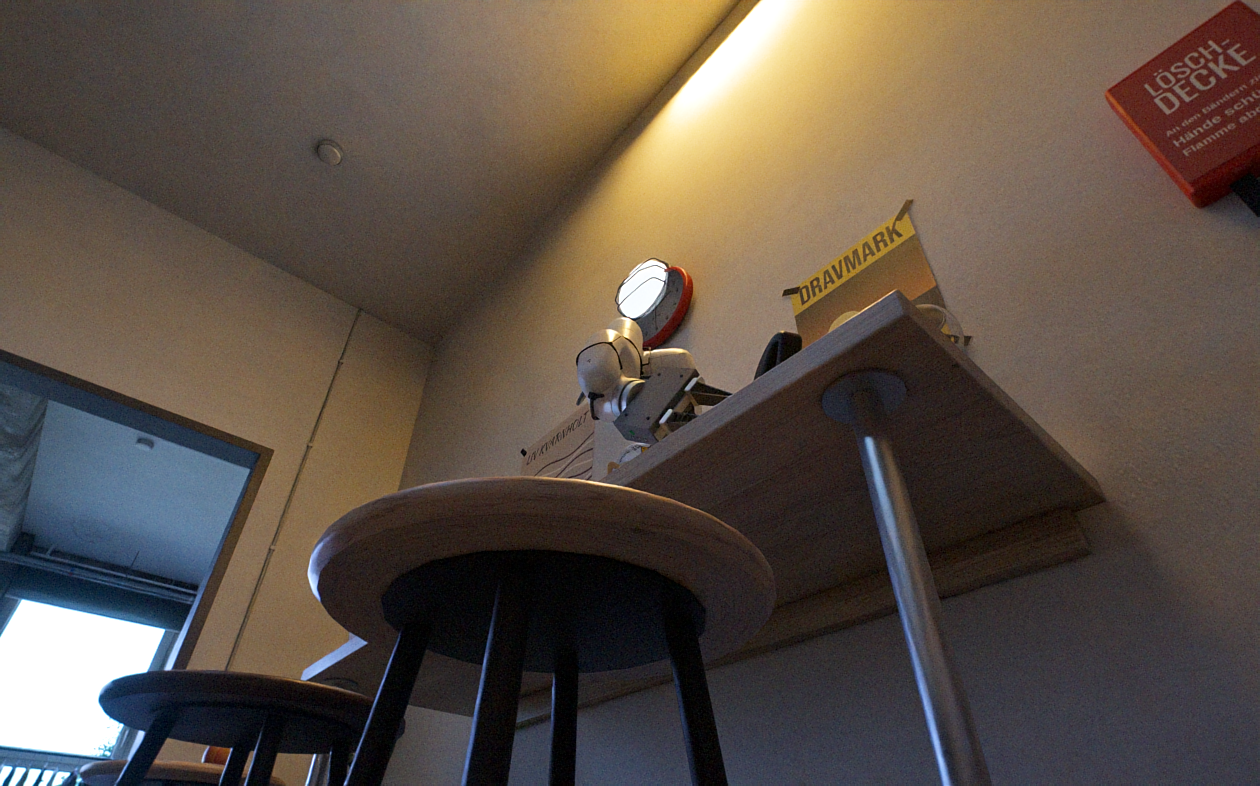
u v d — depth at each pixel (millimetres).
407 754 2094
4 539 5459
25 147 2886
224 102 2761
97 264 2867
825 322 1386
